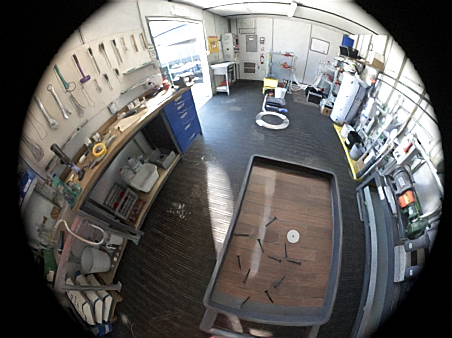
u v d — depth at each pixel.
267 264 0.375
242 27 2.370
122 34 0.538
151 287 0.844
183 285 0.887
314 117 2.330
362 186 1.156
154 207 1.377
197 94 3.414
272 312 0.267
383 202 0.741
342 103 1.837
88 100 0.626
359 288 0.597
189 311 0.730
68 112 0.469
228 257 0.401
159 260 1.023
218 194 1.435
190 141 1.772
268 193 0.536
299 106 2.634
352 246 0.901
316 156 1.666
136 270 0.933
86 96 0.587
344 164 1.546
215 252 1.078
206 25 1.653
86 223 0.540
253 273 0.361
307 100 2.800
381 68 0.758
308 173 0.575
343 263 0.827
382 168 1.157
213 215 1.296
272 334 0.548
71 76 0.340
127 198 1.204
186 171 1.659
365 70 1.253
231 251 0.413
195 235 1.181
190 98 1.468
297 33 2.063
